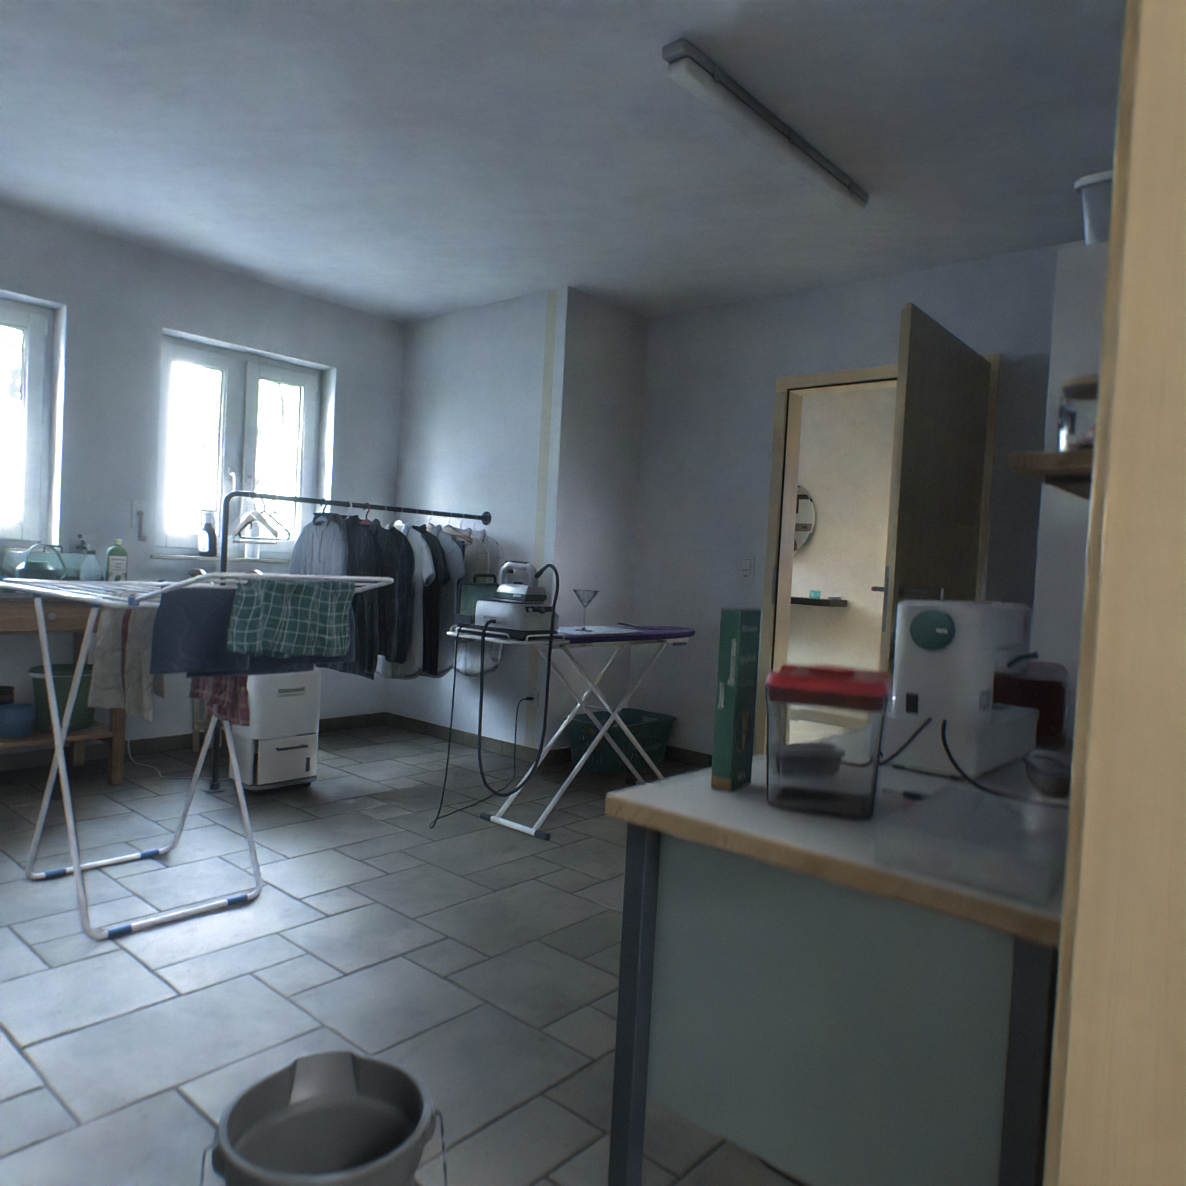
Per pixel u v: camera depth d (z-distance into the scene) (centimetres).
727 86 258.2
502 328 493.9
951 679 144.7
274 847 318.8
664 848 123.8
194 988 214.6
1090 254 197.3
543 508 471.4
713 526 483.3
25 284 397.5
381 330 541.2
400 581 433.9
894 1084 101.9
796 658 646.4
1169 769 71.6
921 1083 99.8
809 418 641.7
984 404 382.3
